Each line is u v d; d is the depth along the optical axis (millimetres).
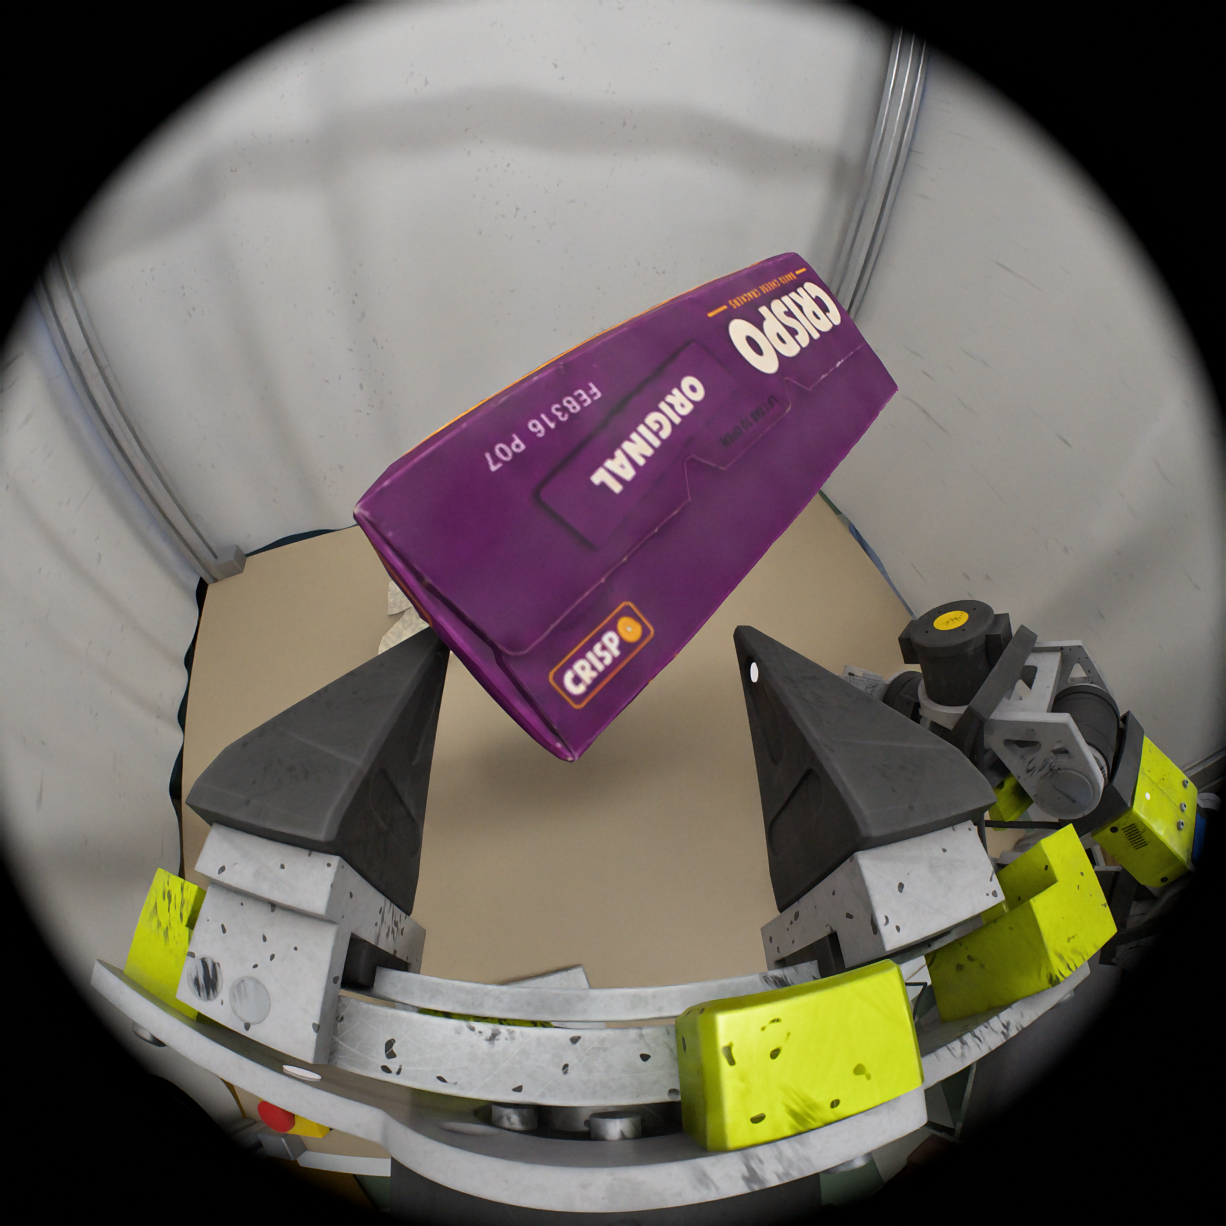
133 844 268
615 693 81
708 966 356
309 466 547
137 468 370
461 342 502
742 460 94
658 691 538
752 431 95
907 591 642
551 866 413
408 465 72
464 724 495
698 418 91
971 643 193
